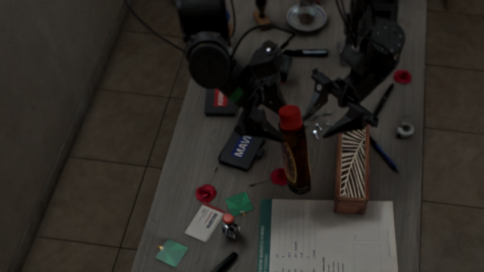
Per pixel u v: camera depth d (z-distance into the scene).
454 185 2.148
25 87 1.825
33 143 1.921
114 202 2.087
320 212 0.981
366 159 0.963
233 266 0.927
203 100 1.105
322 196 0.998
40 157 1.980
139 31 2.539
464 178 2.165
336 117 1.088
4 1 1.653
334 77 1.141
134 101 2.332
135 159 2.185
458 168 2.188
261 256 0.936
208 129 1.069
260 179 1.014
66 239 2.007
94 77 2.321
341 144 0.980
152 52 2.474
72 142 2.200
